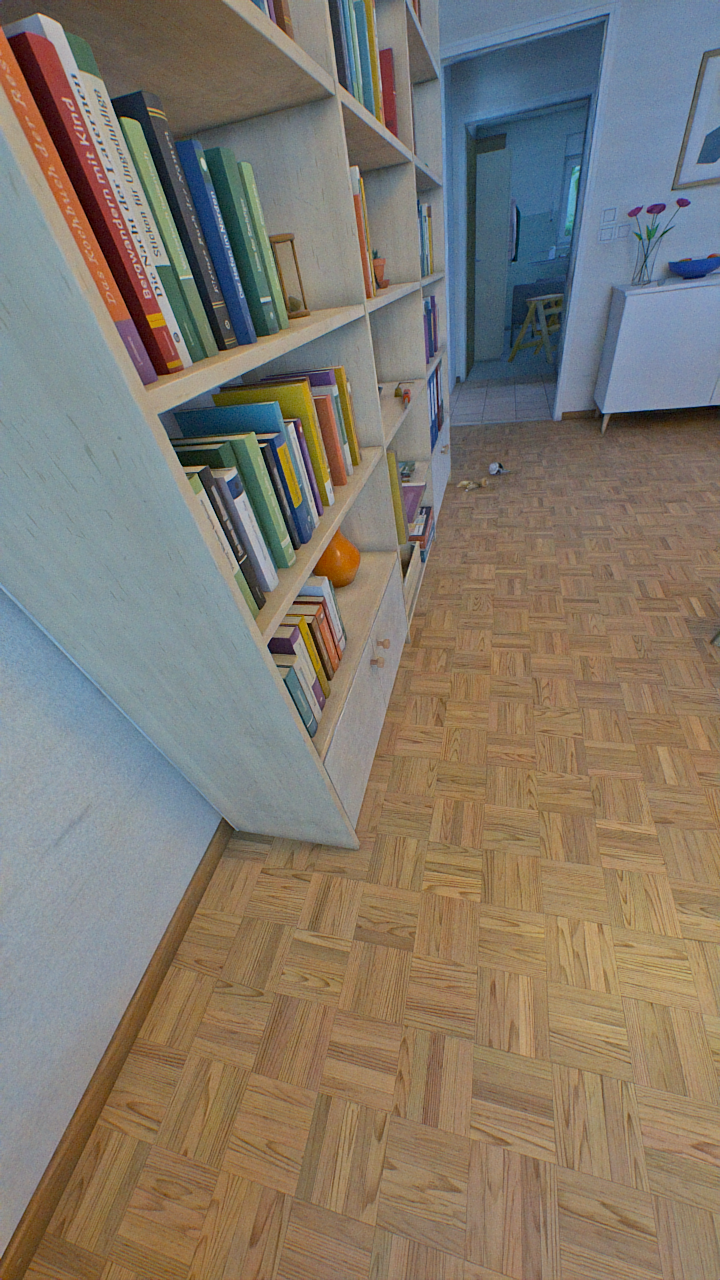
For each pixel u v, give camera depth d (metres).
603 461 2.684
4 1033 0.622
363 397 1.035
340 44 0.806
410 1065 0.776
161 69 0.541
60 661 0.675
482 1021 0.808
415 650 1.598
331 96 0.709
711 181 2.381
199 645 0.577
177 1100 0.779
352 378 1.010
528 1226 0.634
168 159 0.429
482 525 2.257
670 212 2.505
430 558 2.074
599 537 2.027
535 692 1.380
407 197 1.326
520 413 3.653
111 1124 0.767
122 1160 0.733
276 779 0.853
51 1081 0.697
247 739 0.751
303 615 0.772
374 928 0.943
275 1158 0.713
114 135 0.368
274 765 0.807
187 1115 0.763
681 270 2.461
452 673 1.488
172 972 0.928
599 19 2.115
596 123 2.325
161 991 0.905
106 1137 0.755
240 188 0.527
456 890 0.980
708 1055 0.740
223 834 1.108
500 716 1.327
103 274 0.347
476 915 0.938
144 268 0.400
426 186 1.754
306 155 0.765
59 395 0.359
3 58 0.272
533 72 3.243
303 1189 0.685
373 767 1.247
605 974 0.837
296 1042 0.818
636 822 1.042
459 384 4.737
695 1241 0.607
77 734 0.710
